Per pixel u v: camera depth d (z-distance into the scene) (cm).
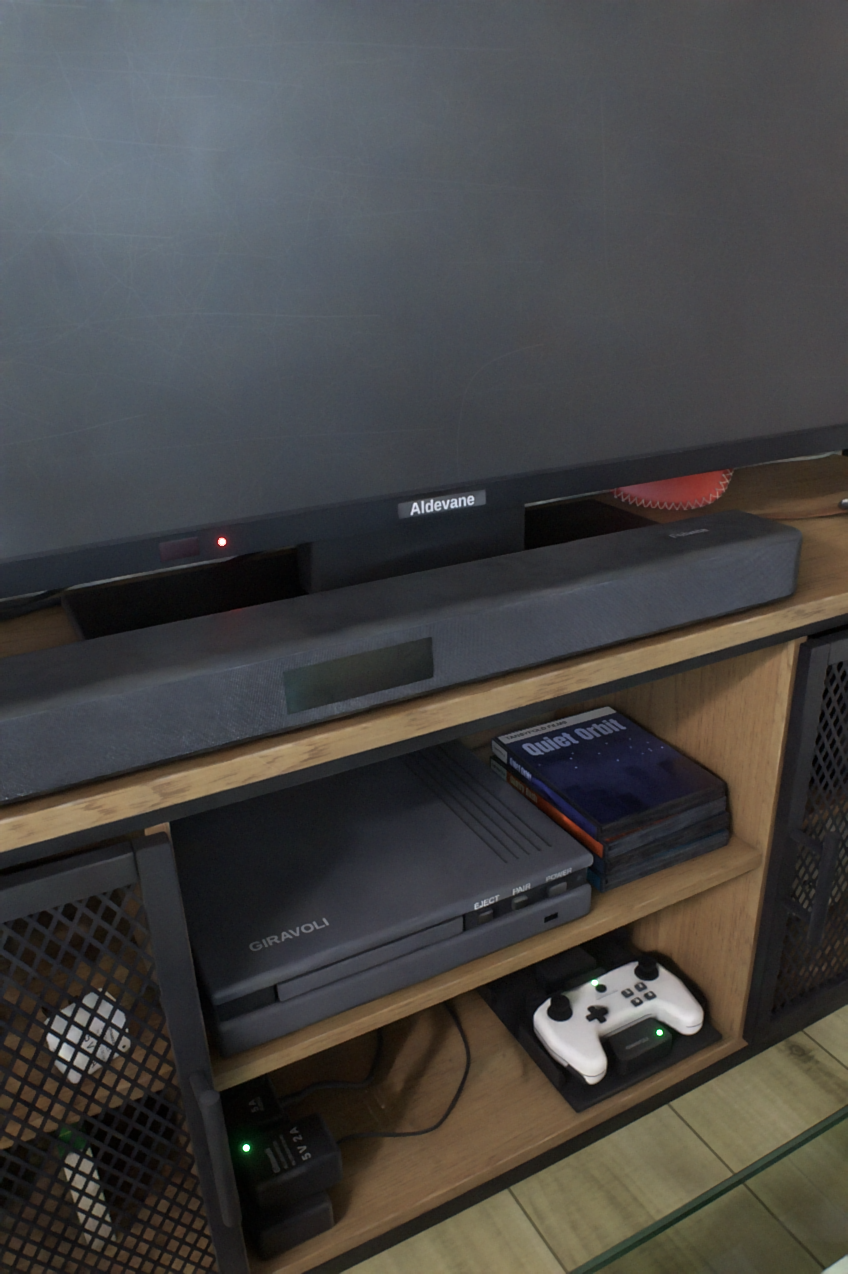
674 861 79.9
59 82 47.8
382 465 64.1
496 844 73.4
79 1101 59.3
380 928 64.9
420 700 56.8
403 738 55.9
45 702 45.5
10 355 51.2
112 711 46.9
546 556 62.6
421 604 55.3
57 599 73.3
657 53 63.3
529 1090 85.2
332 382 60.4
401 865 71.3
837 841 74.9
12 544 54.6
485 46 57.6
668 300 70.6
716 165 68.5
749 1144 90.0
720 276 72.1
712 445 77.5
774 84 68.5
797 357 78.7
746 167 69.9
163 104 50.5
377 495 64.6
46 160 48.8
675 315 71.3
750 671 78.2
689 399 74.7
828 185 74.2
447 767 84.2
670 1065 86.6
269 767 52.2
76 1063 59.9
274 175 54.5
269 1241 70.1
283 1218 70.9
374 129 56.3
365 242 58.4
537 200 62.8
